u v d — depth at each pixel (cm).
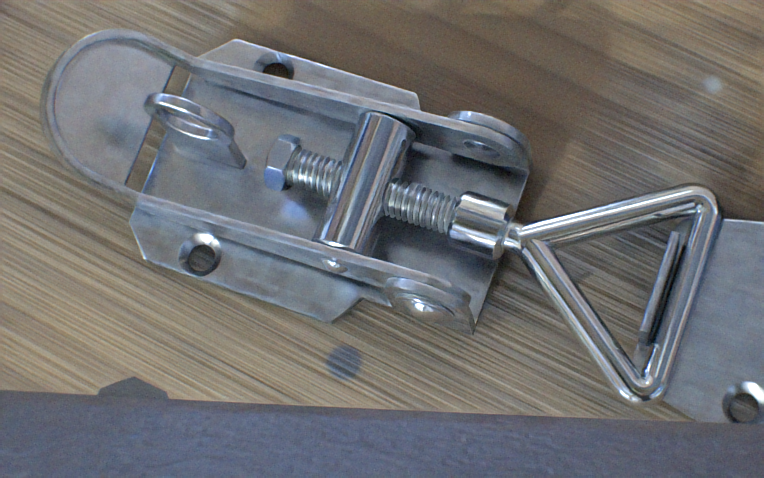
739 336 26.2
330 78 28.2
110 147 27.3
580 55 28.1
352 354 27.0
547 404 26.5
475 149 26.4
